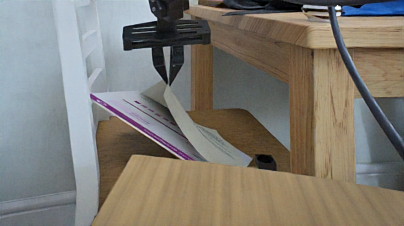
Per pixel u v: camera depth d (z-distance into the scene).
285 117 1.211
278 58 0.569
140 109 0.660
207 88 1.036
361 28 0.432
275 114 1.204
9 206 1.029
